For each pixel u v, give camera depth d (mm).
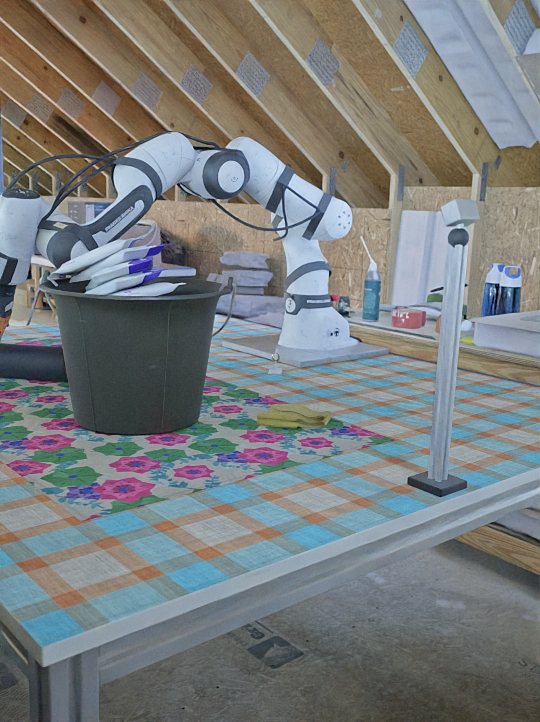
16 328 2186
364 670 2037
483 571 2620
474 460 1174
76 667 697
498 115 4001
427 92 3863
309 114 4972
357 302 5072
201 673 1998
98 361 1189
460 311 1001
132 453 1146
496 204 4309
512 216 4241
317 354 1880
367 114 4467
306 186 1843
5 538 851
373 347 2002
